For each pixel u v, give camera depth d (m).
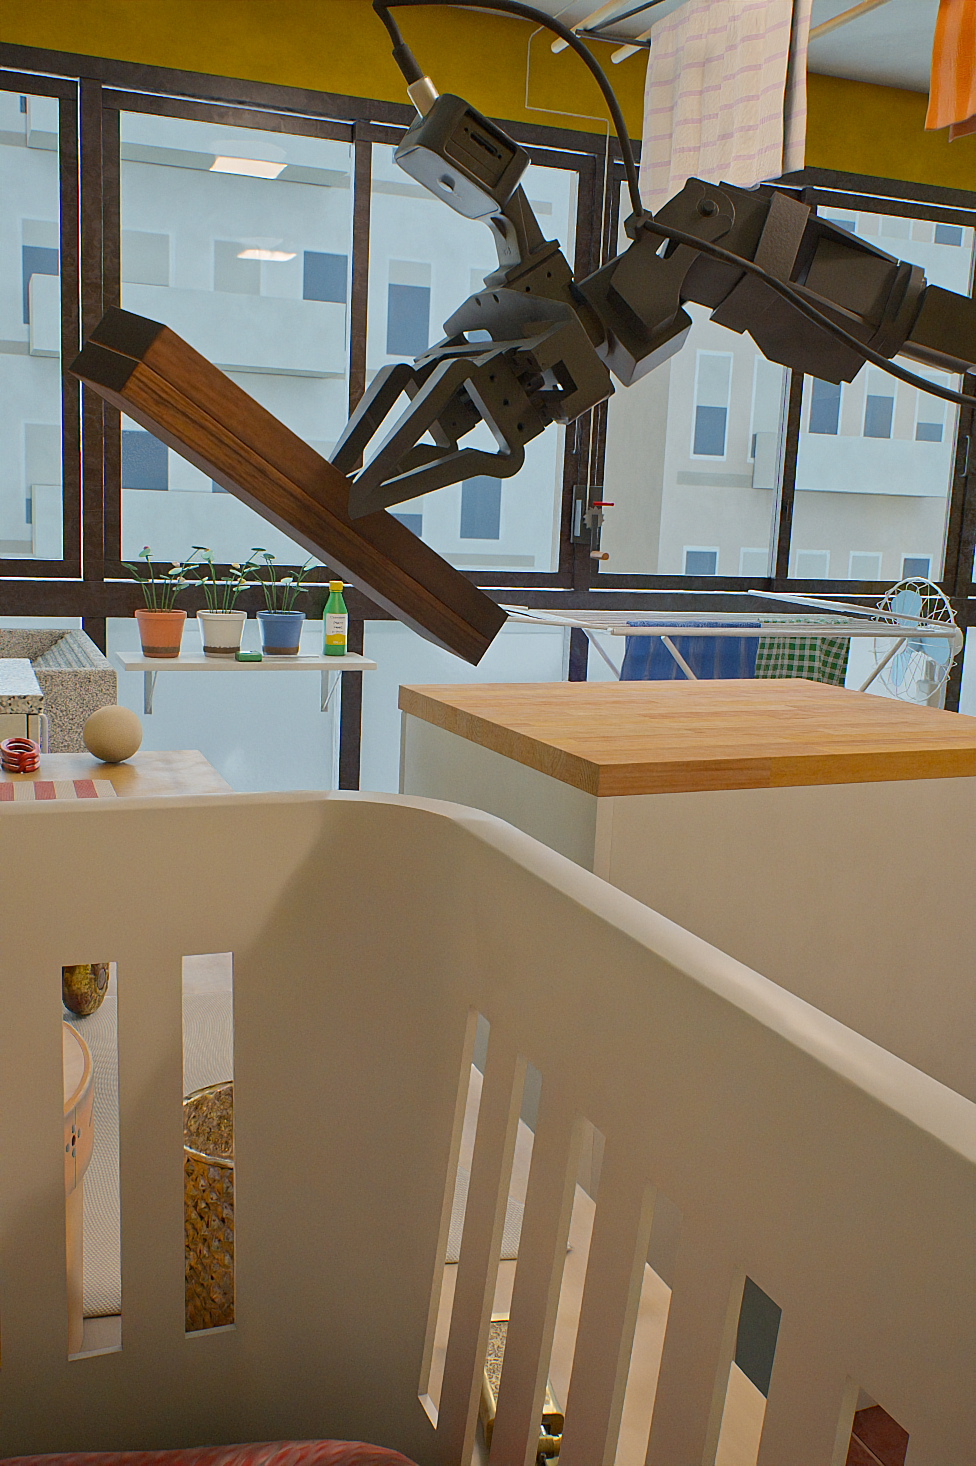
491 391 0.569
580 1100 0.321
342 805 0.428
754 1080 0.257
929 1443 0.209
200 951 0.417
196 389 0.516
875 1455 1.795
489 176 0.579
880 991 1.764
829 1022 0.258
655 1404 0.282
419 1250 0.410
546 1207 0.334
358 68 3.411
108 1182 0.622
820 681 3.780
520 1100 0.358
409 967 0.422
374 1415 0.427
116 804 0.408
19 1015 0.398
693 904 1.618
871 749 1.711
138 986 0.410
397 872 0.424
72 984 0.793
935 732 1.872
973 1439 0.200
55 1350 0.410
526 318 0.588
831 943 1.716
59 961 0.401
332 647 3.534
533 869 0.357
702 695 2.141
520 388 0.574
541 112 3.597
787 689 2.261
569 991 0.330
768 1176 0.251
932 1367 0.209
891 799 1.716
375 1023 0.428
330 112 3.405
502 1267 0.568
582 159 3.669
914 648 4.062
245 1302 0.432
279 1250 0.434
